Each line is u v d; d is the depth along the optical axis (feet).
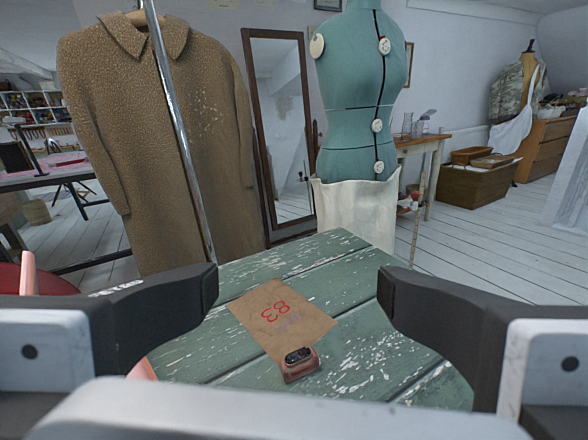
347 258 2.311
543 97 11.868
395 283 0.316
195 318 0.317
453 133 8.954
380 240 3.613
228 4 4.799
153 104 2.633
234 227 3.756
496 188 8.592
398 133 7.903
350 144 2.929
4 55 11.724
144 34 2.413
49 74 16.727
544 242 6.345
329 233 2.795
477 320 0.228
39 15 8.634
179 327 0.301
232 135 3.104
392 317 0.322
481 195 8.290
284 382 1.301
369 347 1.451
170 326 0.294
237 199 3.505
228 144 3.156
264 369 1.375
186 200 3.133
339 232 2.799
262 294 1.937
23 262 0.877
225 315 1.769
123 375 0.239
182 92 2.696
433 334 0.281
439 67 7.999
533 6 8.350
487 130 9.984
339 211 3.172
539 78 8.525
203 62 2.773
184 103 2.737
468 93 9.122
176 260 3.444
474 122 9.895
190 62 2.703
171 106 2.069
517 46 9.581
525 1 7.826
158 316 0.282
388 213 3.478
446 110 8.856
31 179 4.801
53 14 8.646
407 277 0.316
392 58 2.655
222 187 3.438
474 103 9.488
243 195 3.469
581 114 5.976
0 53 11.428
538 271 5.348
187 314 0.307
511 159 8.510
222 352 1.494
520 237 6.647
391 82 2.722
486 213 8.136
